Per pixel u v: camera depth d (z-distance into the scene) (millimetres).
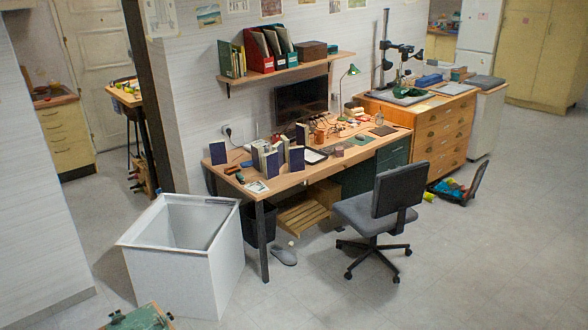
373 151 3250
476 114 4233
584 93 5759
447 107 3708
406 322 2617
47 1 4254
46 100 4031
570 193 3874
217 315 2657
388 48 3769
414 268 3054
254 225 3193
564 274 2937
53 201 2548
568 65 5292
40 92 4343
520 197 3847
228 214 2945
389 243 3325
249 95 3200
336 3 3436
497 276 2946
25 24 4200
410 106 3575
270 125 3436
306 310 2738
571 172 4223
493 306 2704
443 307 2714
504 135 5103
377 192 2529
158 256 2517
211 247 2447
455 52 6352
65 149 4283
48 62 4439
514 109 5885
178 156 3096
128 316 1685
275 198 3766
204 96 2958
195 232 3088
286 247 3332
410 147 3586
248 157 3105
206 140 3093
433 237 3371
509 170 4313
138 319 1669
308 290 2899
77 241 2731
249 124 3295
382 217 2860
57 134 4187
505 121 5502
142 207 3958
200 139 3058
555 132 5121
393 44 3690
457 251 3205
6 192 2368
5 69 2169
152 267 2573
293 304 2789
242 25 2957
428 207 3761
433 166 3913
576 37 5128
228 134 3128
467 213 3653
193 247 3163
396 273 2890
